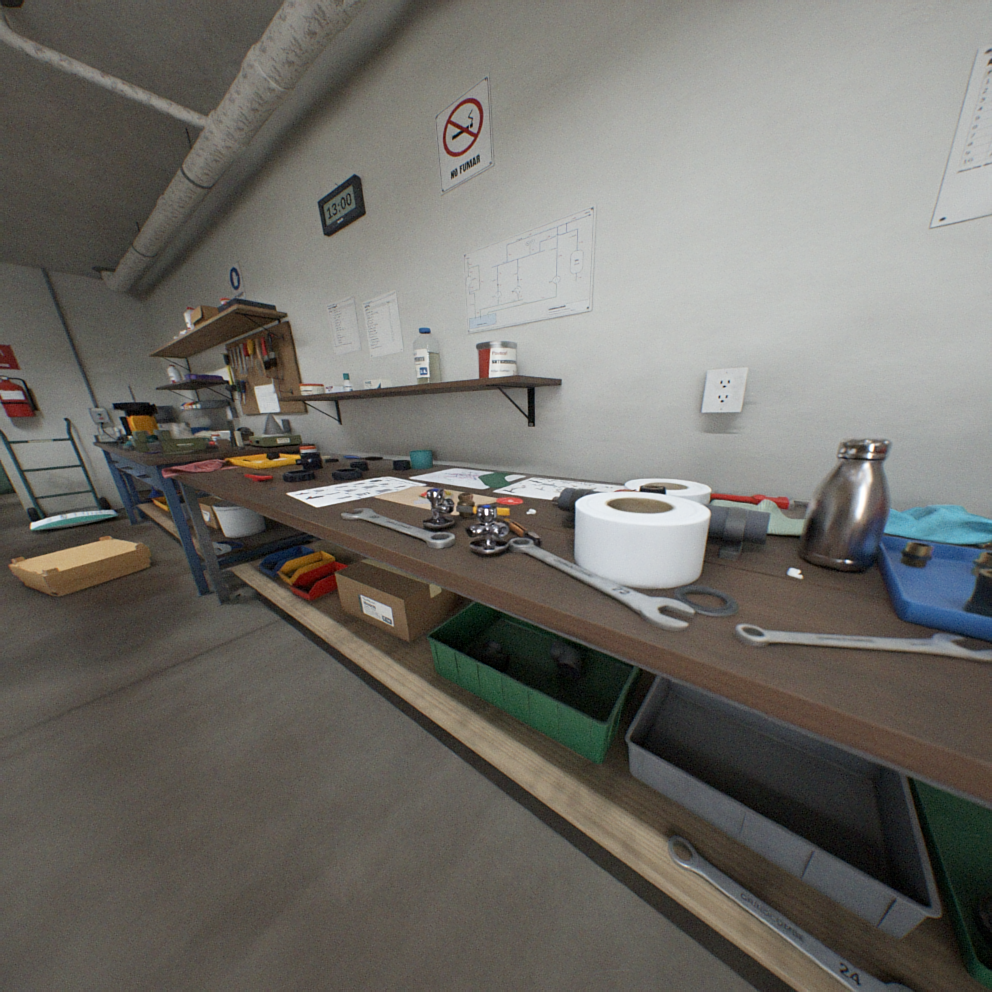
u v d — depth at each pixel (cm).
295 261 162.9
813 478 72.4
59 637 142.2
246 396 236.5
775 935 46.6
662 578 39.6
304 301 167.3
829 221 61.7
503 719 80.0
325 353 168.4
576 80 78.5
